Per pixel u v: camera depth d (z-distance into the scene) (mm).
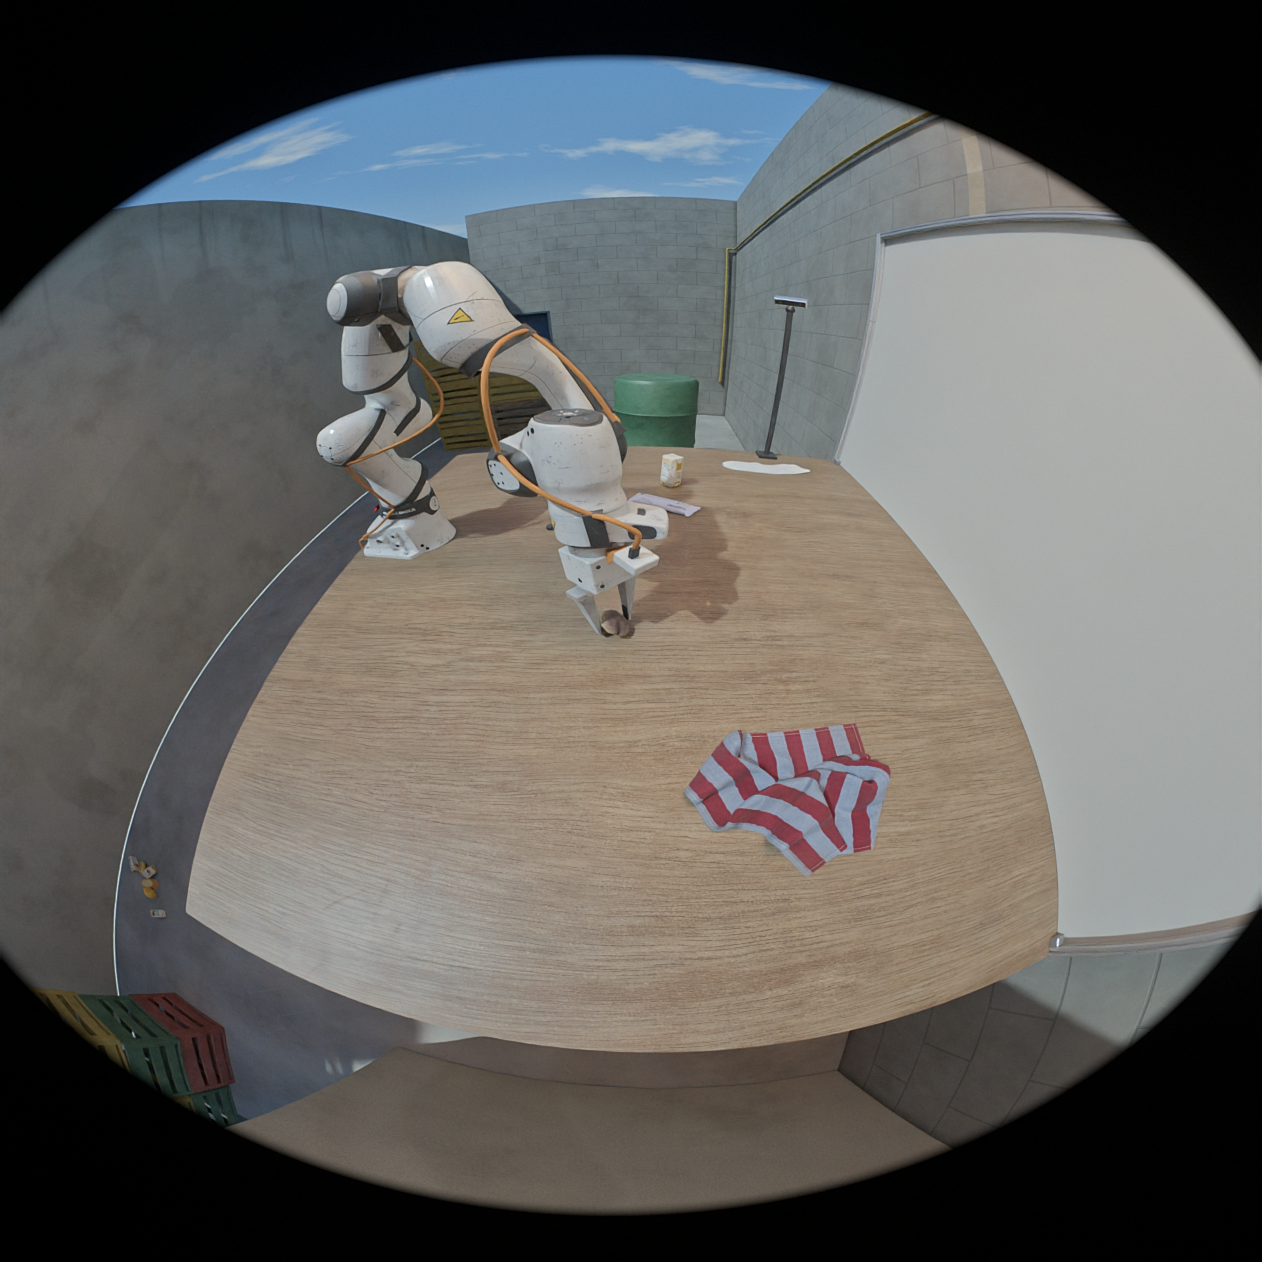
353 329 345
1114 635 276
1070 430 273
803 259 1045
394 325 362
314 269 1141
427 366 2600
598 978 275
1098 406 196
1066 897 206
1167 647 182
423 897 342
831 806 406
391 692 552
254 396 1463
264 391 1517
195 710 1401
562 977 276
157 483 1083
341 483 2599
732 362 3312
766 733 488
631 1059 497
